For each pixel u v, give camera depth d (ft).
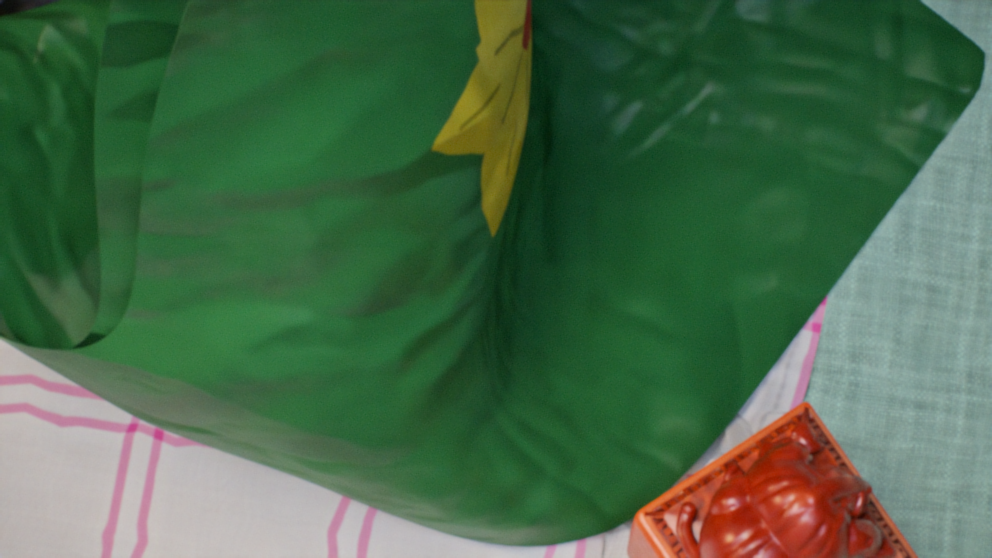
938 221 2.126
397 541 2.061
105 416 2.091
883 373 2.093
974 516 2.062
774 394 2.082
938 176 2.136
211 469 2.078
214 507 2.070
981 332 2.101
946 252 2.119
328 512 2.068
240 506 2.070
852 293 2.111
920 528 2.061
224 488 2.074
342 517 2.067
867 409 2.086
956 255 2.118
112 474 2.078
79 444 2.085
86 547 2.063
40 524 2.069
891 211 2.128
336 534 2.063
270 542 2.062
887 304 2.108
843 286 2.113
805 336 2.099
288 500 2.071
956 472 2.072
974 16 2.171
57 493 2.075
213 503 2.071
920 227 2.125
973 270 2.115
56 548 2.063
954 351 2.097
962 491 2.068
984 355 2.096
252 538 2.063
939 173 2.136
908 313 2.106
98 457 2.082
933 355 2.097
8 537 2.066
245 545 2.062
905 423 2.083
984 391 2.088
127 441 2.085
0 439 2.087
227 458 2.080
